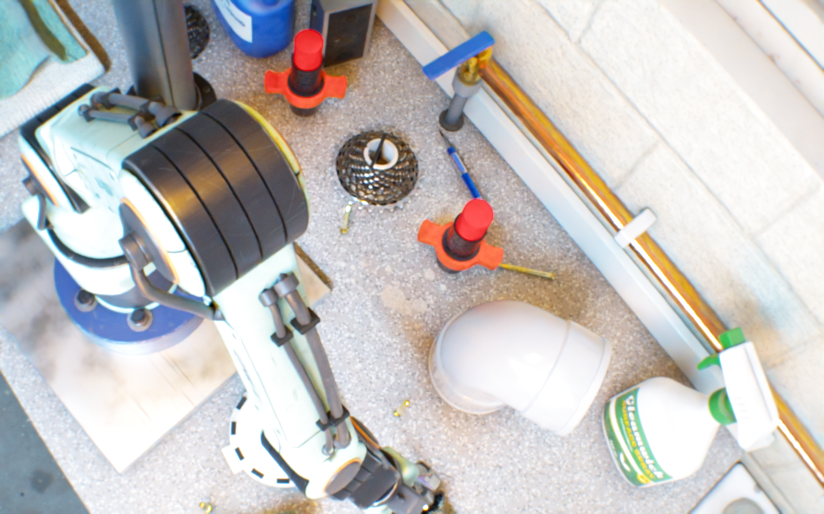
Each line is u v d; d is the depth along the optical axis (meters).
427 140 0.961
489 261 0.864
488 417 0.855
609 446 0.852
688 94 0.673
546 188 0.926
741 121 0.638
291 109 0.946
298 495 0.801
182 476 0.791
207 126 0.306
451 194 0.940
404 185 0.925
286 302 0.362
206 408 0.818
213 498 0.788
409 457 0.829
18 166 0.880
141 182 0.301
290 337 0.368
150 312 0.780
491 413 0.857
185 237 0.293
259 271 0.337
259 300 0.347
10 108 0.881
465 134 0.971
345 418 0.436
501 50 0.867
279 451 0.470
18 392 0.795
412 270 0.901
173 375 0.809
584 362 0.730
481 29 0.874
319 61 0.856
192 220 0.292
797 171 0.615
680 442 0.724
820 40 0.577
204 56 0.961
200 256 0.296
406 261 0.904
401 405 0.801
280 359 0.383
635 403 0.780
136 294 0.739
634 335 0.911
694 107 0.676
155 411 0.794
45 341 0.801
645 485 0.823
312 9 0.908
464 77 0.866
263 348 0.369
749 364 0.623
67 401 0.784
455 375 0.788
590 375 0.727
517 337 0.742
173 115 0.352
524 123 0.834
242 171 0.300
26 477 1.594
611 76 0.744
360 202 0.918
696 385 0.893
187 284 0.314
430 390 0.857
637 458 0.795
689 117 0.688
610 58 0.730
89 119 0.435
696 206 0.748
